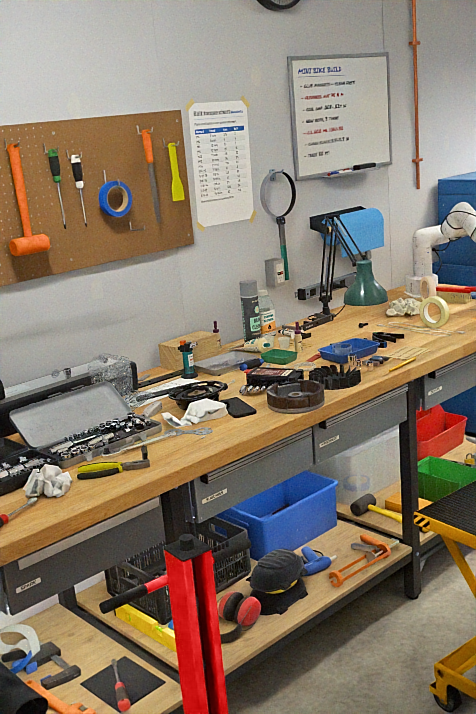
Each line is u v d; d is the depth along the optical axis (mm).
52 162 2559
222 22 3017
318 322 3370
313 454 2556
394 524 3184
